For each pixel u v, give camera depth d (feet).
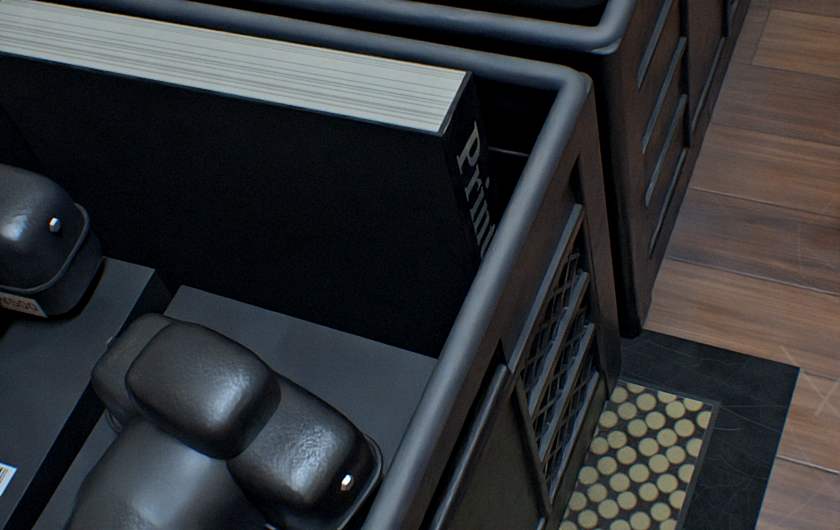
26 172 2.217
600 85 2.270
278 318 2.295
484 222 2.283
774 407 2.797
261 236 2.504
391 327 2.615
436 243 2.269
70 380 2.259
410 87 2.070
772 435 2.759
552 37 2.227
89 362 2.275
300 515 1.812
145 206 2.592
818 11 3.459
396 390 2.160
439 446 1.813
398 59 2.114
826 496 2.658
